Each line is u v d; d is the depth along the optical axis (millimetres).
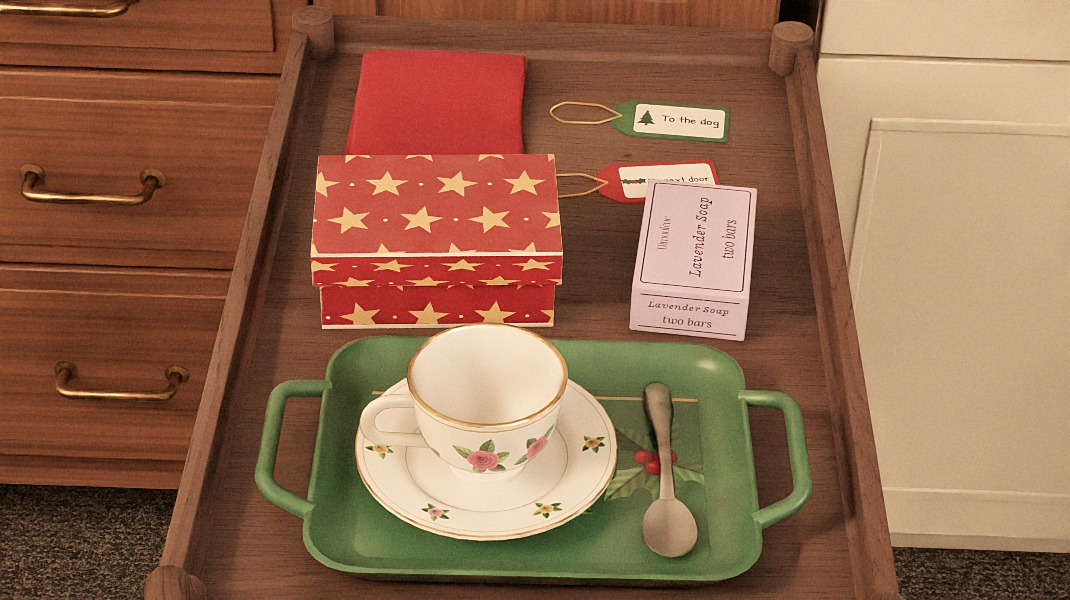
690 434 1099
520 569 1012
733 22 1516
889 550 1008
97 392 1726
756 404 1097
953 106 1613
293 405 1119
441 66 1359
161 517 2043
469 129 1336
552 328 1179
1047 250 1702
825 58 1589
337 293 1158
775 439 1105
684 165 1317
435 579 1000
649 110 1370
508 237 1150
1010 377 1794
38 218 1650
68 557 1995
